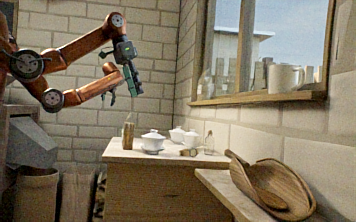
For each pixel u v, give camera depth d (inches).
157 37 95.18
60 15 91.56
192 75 69.91
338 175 20.37
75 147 91.24
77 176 78.59
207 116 53.50
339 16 21.49
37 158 69.21
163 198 36.53
